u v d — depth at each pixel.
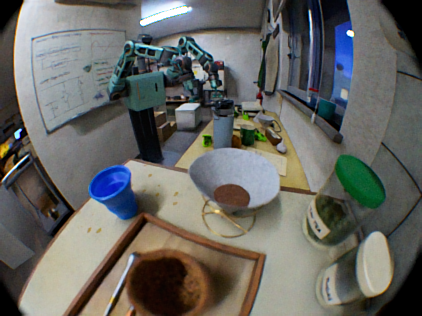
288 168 0.538
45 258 0.092
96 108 1.057
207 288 0.069
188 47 0.745
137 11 1.026
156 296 0.095
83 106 0.959
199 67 3.973
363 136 0.168
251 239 0.180
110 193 0.216
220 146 0.556
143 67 0.819
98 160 1.276
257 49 3.079
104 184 0.205
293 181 0.471
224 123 0.497
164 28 2.782
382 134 0.103
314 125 0.453
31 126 0.477
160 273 0.119
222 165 0.217
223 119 0.489
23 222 0.504
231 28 2.907
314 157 0.438
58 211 0.895
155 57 0.506
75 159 0.985
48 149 0.681
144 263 0.087
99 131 1.231
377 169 0.114
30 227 0.603
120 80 0.668
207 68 0.708
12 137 1.632
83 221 0.191
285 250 0.154
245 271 0.136
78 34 0.559
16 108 1.632
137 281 0.077
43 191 1.249
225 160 0.217
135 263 0.082
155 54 0.497
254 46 3.053
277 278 0.121
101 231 0.182
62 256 0.116
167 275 0.124
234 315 0.086
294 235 0.171
